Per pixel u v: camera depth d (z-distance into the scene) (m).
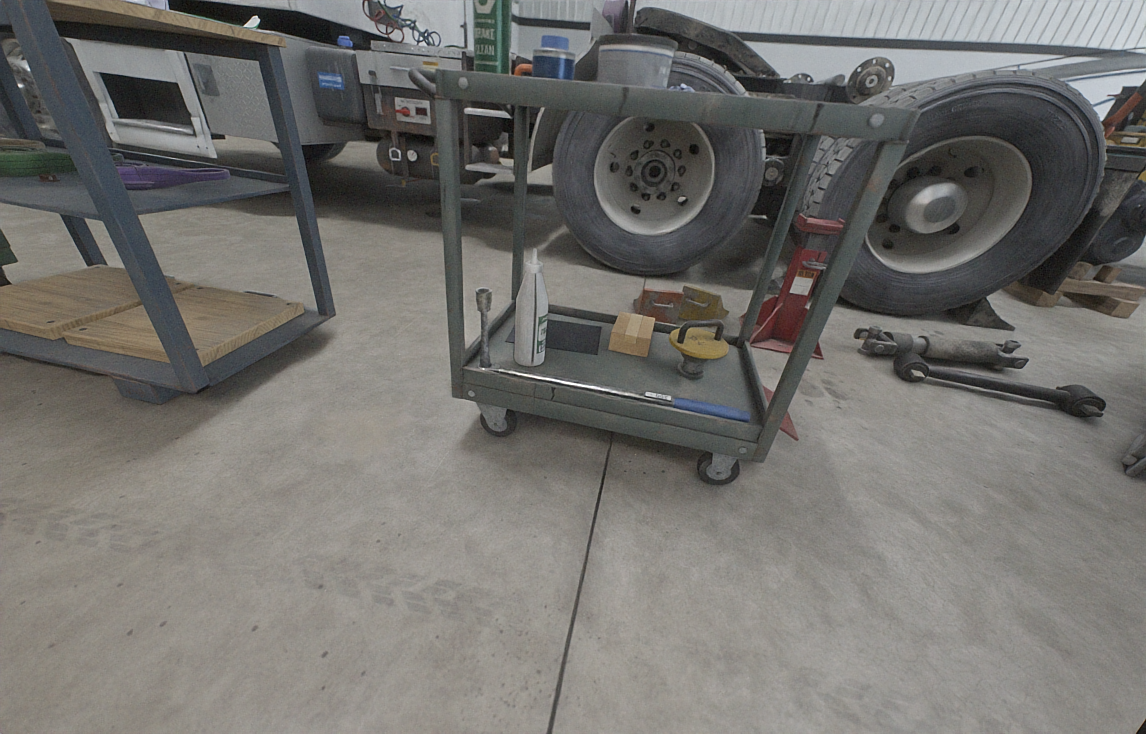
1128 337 2.200
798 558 0.907
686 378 1.123
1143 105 3.190
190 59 2.380
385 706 0.631
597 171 2.197
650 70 0.701
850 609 0.821
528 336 1.057
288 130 1.204
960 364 1.781
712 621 0.777
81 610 0.713
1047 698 0.724
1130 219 2.275
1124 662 0.784
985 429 1.386
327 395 1.246
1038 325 2.250
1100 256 2.411
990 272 2.002
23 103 1.388
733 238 3.392
